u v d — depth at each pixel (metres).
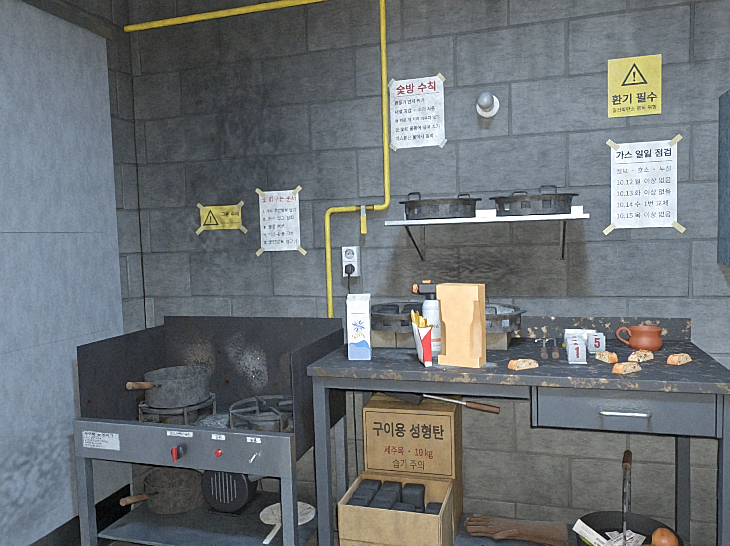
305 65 2.375
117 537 2.145
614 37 2.033
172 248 2.623
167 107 2.577
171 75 2.559
